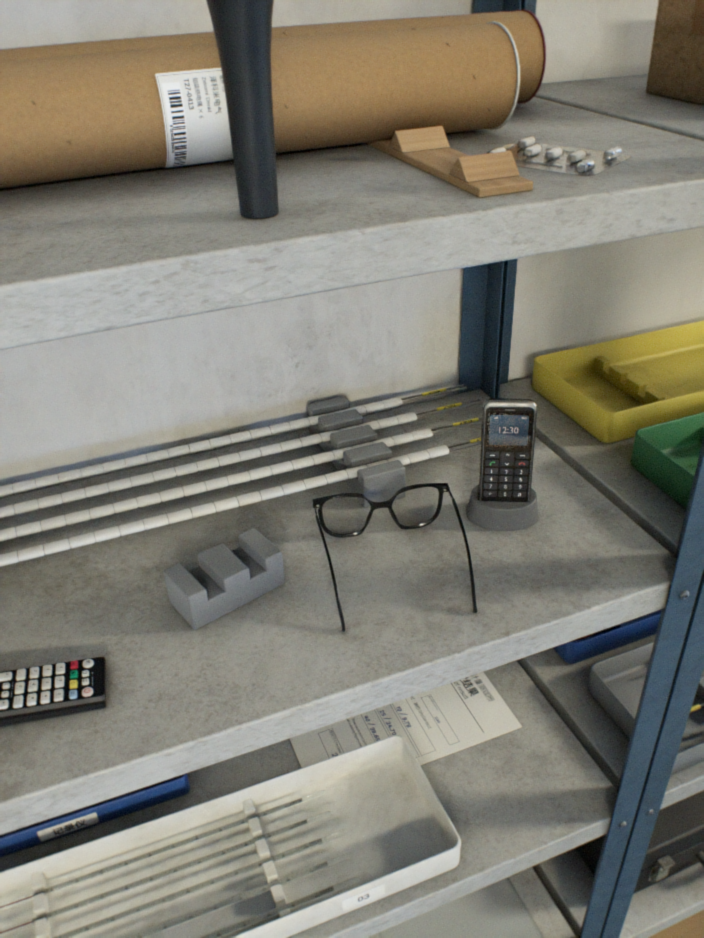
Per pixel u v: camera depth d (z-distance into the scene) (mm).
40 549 781
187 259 436
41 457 933
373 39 596
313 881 914
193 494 863
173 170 604
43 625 742
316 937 865
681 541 785
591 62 941
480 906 1261
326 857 938
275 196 486
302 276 466
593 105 782
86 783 607
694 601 789
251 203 482
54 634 732
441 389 1035
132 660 702
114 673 690
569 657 1170
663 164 575
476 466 941
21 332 422
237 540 839
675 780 1012
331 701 665
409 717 1109
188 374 951
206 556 756
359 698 676
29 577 799
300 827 971
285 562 807
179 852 948
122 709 657
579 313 1126
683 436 946
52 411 910
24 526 812
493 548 815
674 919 1245
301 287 469
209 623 738
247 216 488
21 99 515
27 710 639
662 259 1133
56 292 418
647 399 1031
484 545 820
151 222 491
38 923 858
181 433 986
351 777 1028
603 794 999
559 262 1069
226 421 1002
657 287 1156
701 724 1077
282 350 981
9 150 524
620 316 1157
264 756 1064
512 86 631
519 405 795
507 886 1287
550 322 1115
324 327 987
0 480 928
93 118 532
